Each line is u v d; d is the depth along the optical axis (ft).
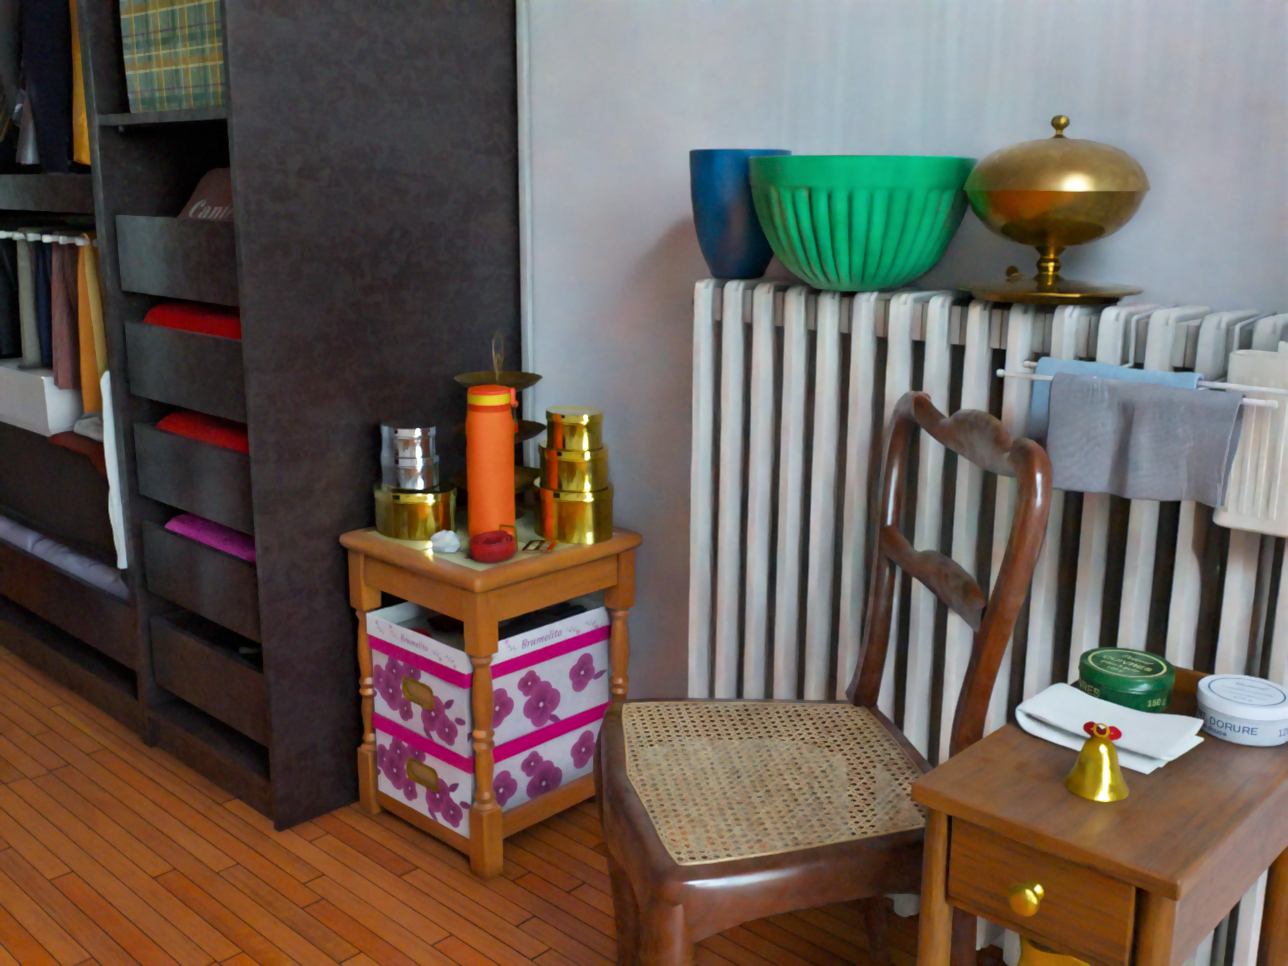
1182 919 3.185
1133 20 5.086
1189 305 4.817
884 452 5.266
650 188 7.021
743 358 5.984
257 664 7.684
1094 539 4.846
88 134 7.474
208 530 7.586
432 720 6.872
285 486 6.889
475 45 7.343
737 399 6.012
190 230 6.880
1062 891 3.247
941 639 5.599
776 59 6.304
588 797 7.262
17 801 7.568
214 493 7.174
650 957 4.069
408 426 7.064
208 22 6.478
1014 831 3.282
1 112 8.126
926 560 4.865
